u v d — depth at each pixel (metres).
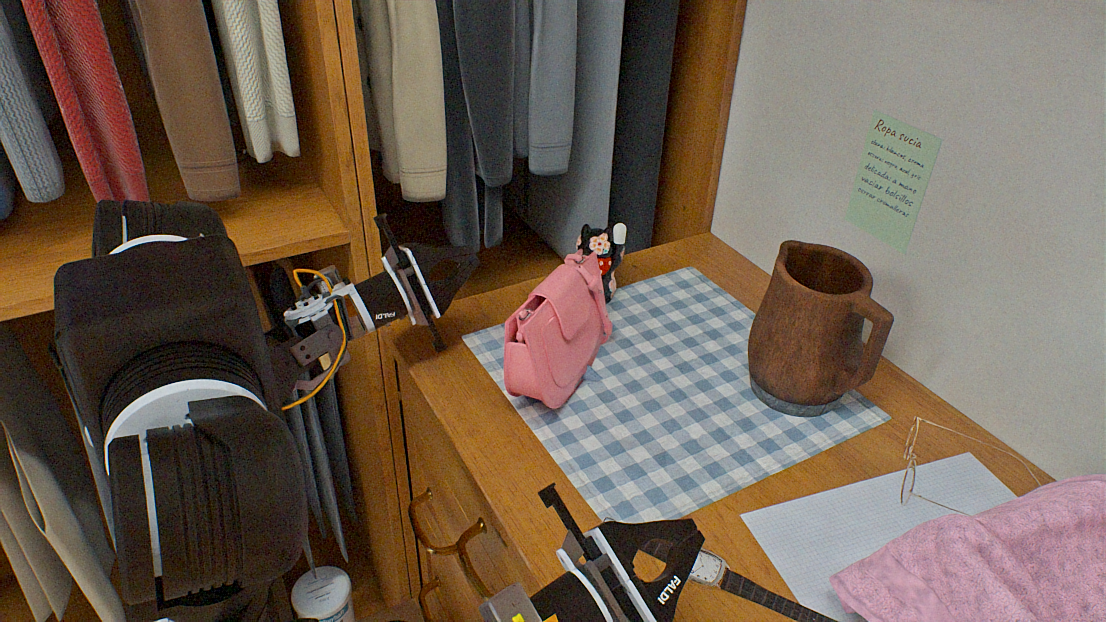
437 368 1.012
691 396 0.978
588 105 1.196
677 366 1.025
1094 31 0.736
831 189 1.065
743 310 1.132
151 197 1.053
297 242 0.971
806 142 1.083
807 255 0.935
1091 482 0.678
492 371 1.008
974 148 0.869
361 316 0.881
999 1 0.805
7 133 0.823
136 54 1.207
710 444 0.911
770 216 1.185
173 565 0.430
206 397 0.498
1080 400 0.838
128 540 0.418
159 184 1.084
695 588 0.755
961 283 0.927
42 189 0.862
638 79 1.221
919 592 0.656
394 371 1.149
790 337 0.894
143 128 1.236
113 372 0.513
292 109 0.944
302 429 1.387
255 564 0.452
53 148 0.902
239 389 0.512
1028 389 0.887
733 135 1.211
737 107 1.187
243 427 0.464
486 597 0.866
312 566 1.466
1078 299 0.812
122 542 0.417
